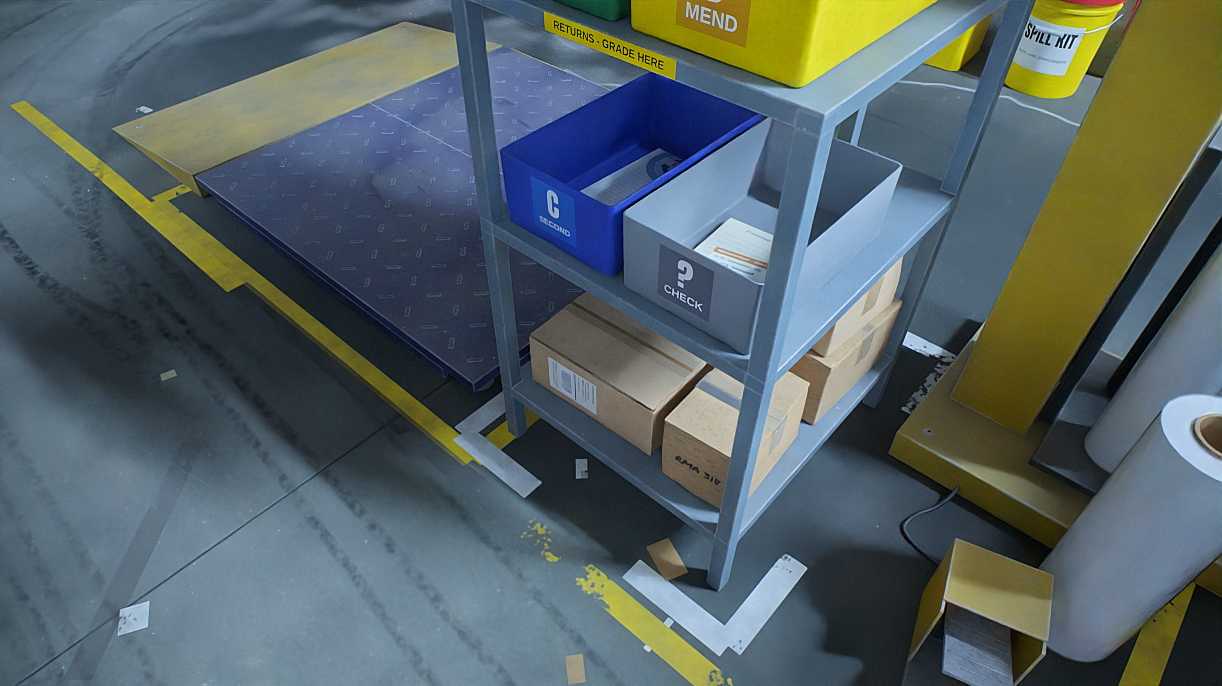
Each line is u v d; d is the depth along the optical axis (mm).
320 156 2301
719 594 1388
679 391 1372
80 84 2799
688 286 1031
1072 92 2776
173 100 2715
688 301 1048
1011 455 1522
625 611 1363
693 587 1397
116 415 1679
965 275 2043
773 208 1277
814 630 1340
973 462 1509
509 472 1577
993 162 2452
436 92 2600
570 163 1304
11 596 1377
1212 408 1048
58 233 2152
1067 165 1228
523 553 1444
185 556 1436
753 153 1254
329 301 1953
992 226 2203
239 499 1526
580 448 1622
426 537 1467
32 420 1668
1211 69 1040
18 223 2184
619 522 1494
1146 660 1306
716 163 1177
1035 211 2258
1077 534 1201
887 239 1222
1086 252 1280
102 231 2160
